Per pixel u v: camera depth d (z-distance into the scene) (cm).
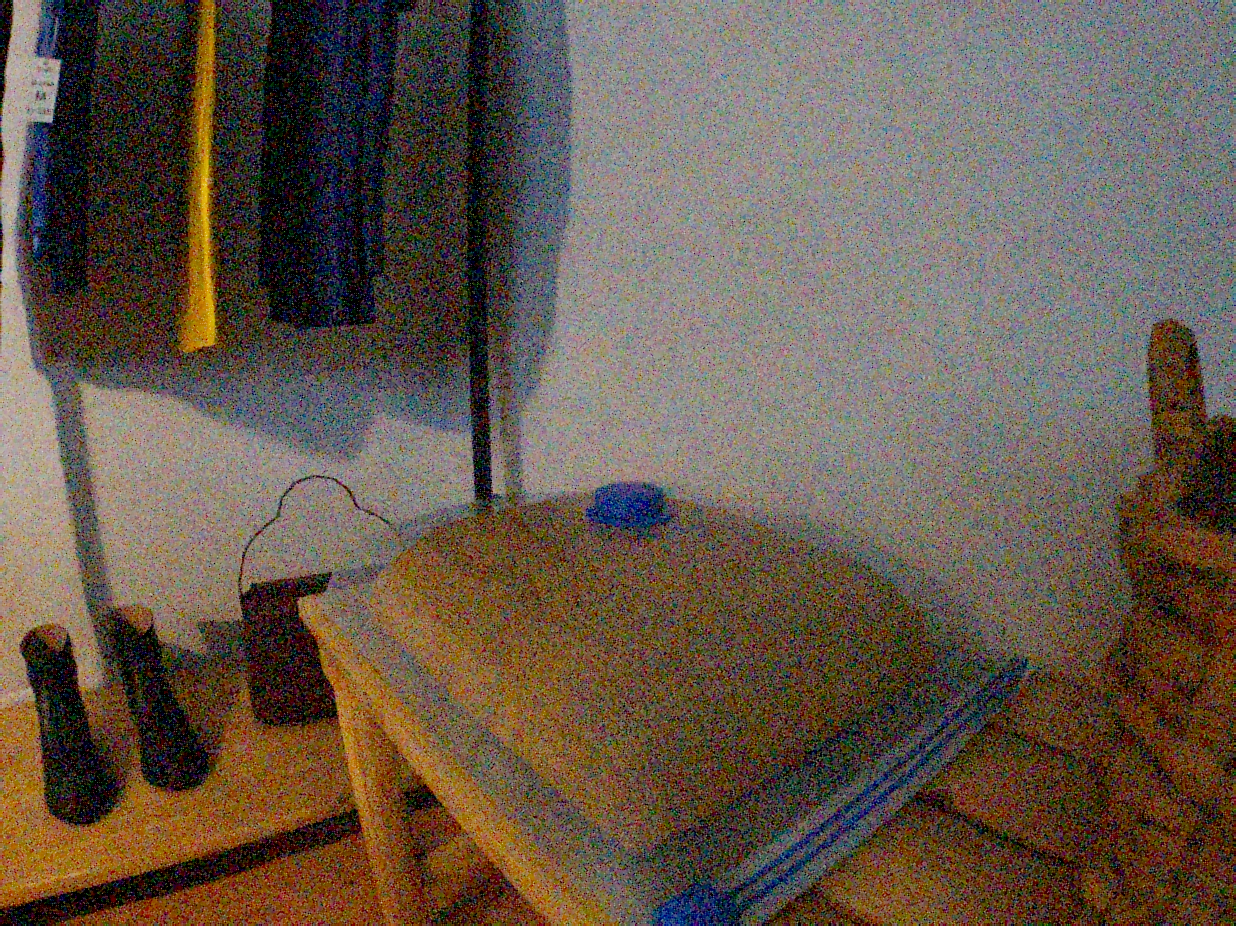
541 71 91.5
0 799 62.0
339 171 61.1
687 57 69.6
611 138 81.8
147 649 79.6
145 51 82.6
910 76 50.4
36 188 42.1
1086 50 38.6
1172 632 10.3
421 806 91.5
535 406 103.9
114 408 91.5
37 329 81.8
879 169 54.7
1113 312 41.6
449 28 112.4
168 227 91.8
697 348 75.7
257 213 100.4
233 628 108.9
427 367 125.0
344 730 56.1
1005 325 48.5
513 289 104.7
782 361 66.8
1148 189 37.8
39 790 65.5
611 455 90.7
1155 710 11.0
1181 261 37.0
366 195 61.2
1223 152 33.0
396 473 124.6
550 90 90.4
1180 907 9.4
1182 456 16.2
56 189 45.2
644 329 82.2
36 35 71.2
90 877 55.1
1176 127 35.1
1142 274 39.4
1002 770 32.4
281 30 85.4
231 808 69.4
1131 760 11.4
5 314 78.2
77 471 89.0
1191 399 22.4
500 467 115.2
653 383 82.3
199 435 101.0
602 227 85.7
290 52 77.0
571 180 89.4
